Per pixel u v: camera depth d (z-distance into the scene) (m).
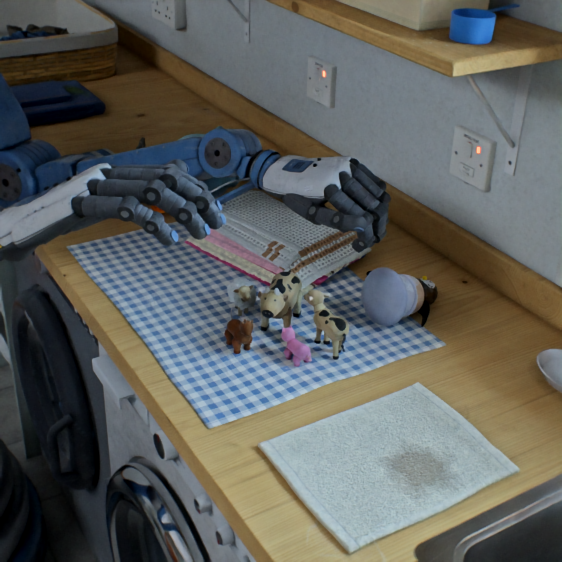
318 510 0.965
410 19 1.187
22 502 1.890
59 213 0.884
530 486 1.017
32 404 2.008
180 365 1.201
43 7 2.662
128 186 0.894
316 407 1.133
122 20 2.626
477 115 1.389
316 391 1.162
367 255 1.503
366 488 1.000
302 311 1.335
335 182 1.251
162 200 0.895
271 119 1.929
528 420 1.124
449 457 1.051
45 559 1.971
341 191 1.248
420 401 1.144
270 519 0.958
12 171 1.519
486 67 1.090
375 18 1.236
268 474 1.020
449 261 1.494
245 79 2.036
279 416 1.114
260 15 1.908
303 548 0.923
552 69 1.235
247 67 2.014
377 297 1.280
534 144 1.298
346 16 1.241
